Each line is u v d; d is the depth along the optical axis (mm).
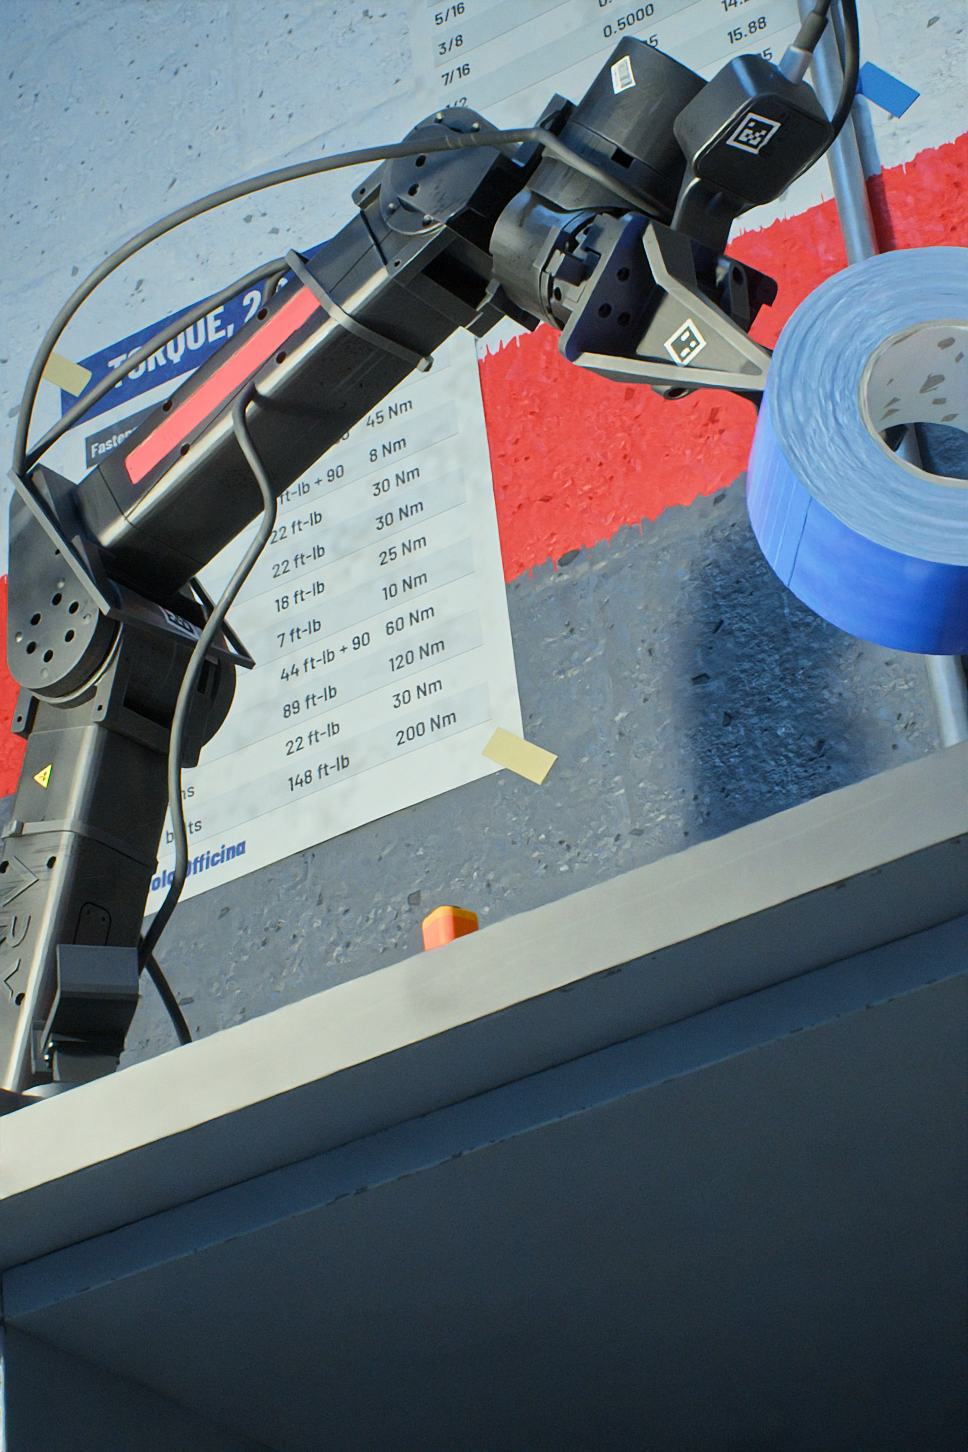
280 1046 1096
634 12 2163
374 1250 1147
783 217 2030
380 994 1084
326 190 2243
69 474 2255
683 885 1042
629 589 1973
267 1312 1180
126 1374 1211
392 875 1976
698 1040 1067
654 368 1335
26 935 1497
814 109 1399
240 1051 1104
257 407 1535
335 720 2046
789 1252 1181
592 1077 1082
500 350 2103
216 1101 1101
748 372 1317
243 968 2005
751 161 1404
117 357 2278
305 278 1536
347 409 1550
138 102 2378
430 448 2098
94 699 1531
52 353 2314
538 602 2005
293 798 2037
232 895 2033
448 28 2245
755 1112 1091
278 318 1543
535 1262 1167
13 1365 1161
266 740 2069
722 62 2105
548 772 1948
